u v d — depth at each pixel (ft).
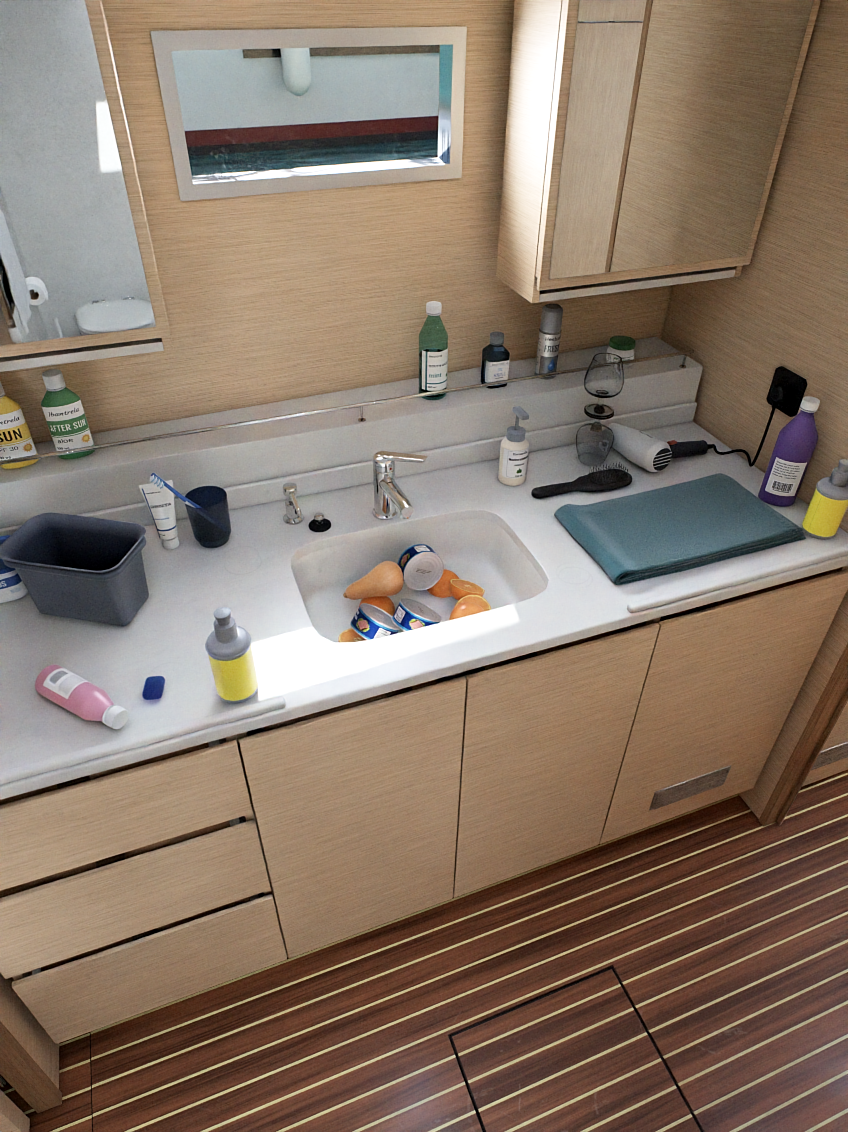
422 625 4.452
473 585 4.891
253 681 3.678
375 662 3.924
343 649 3.997
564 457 5.595
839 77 4.316
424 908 5.486
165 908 4.335
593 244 4.626
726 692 5.195
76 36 3.185
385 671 3.874
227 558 4.605
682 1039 5.128
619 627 4.244
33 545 4.109
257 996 5.320
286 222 4.613
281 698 3.665
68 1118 4.747
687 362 5.855
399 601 4.896
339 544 4.849
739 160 4.643
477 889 5.953
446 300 5.340
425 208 4.900
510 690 4.283
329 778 4.164
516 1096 4.860
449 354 5.606
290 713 3.690
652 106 4.248
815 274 4.752
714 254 4.986
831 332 4.733
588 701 4.640
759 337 5.299
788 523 4.819
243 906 4.630
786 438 4.828
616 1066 4.998
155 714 3.639
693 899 5.903
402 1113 4.783
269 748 3.837
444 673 3.931
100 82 3.305
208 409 5.114
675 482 5.334
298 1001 5.296
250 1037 5.115
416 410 5.179
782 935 5.688
